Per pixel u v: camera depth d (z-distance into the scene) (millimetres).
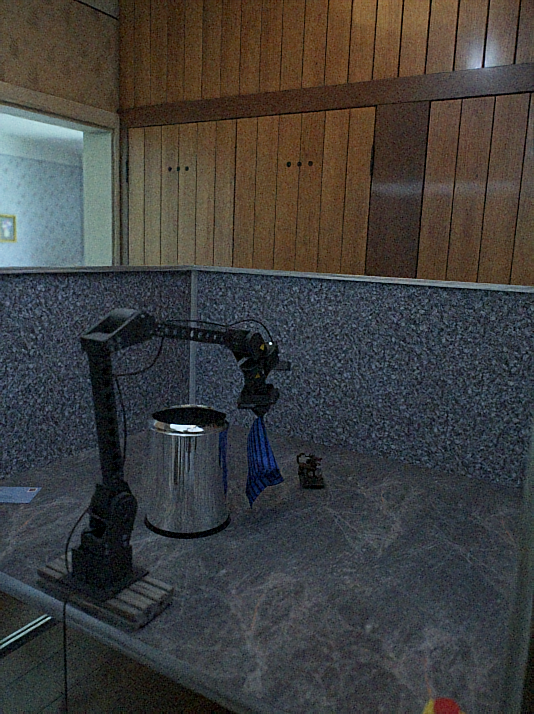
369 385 2254
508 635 791
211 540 1582
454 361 2076
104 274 2180
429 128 2156
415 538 1637
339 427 2344
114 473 1276
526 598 773
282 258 2539
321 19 2323
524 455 1996
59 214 8121
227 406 2617
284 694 1047
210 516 1604
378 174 2276
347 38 2280
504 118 2025
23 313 1912
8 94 2395
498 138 2043
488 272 2117
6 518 1659
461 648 1188
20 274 1885
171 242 2838
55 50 2571
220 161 2635
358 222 2343
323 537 1622
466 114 2086
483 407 2045
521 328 1948
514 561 1535
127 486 1310
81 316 2114
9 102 2419
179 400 2642
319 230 2434
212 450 1572
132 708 2005
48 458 2070
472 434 2077
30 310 1933
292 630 1223
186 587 1361
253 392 1627
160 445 1562
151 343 2441
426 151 2182
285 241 2521
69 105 2646
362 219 2332
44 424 2037
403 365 2174
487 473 2067
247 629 1221
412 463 2206
